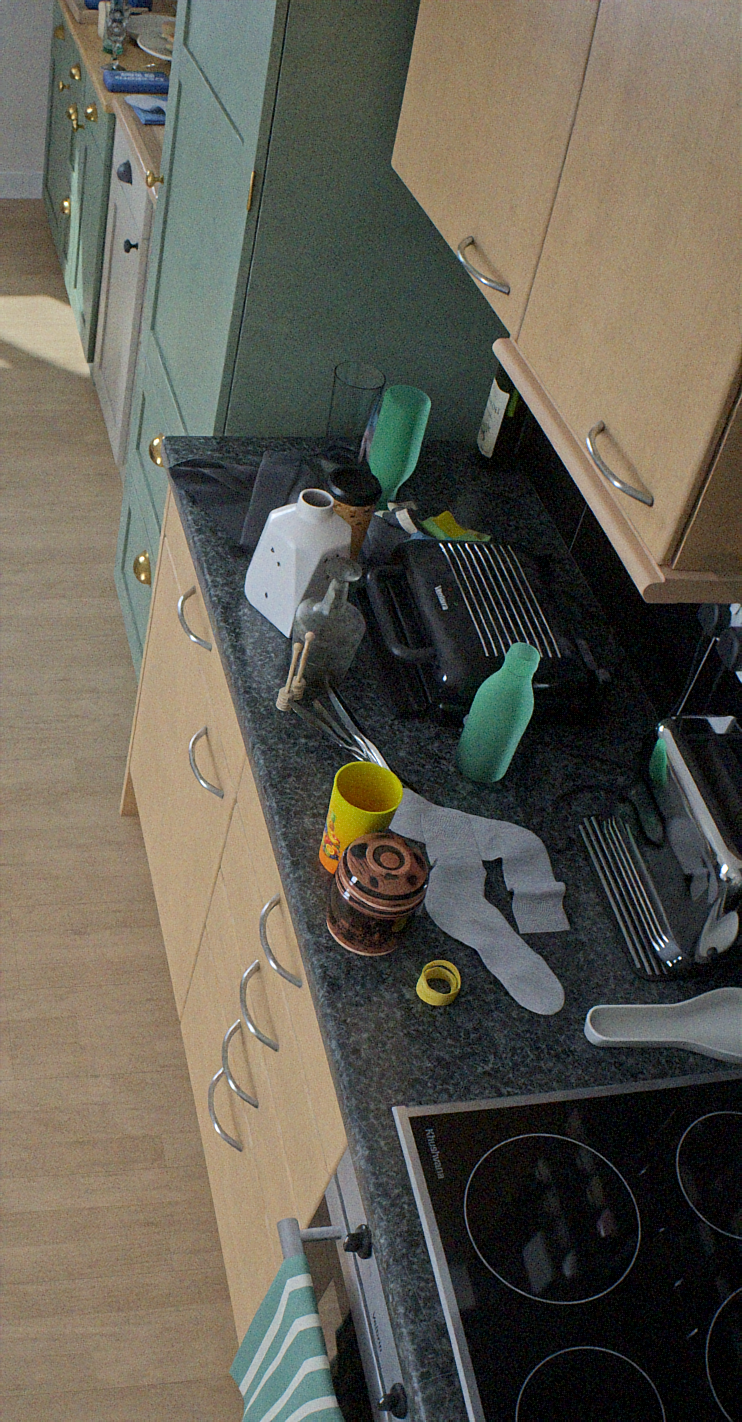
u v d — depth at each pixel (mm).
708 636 1777
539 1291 1361
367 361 2269
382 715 1900
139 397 2953
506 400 2191
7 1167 2445
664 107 1211
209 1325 2265
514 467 2312
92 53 3652
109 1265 2331
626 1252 1388
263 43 1885
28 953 2744
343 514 1981
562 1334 1329
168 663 2448
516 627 1860
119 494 3710
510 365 1618
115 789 3029
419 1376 1307
